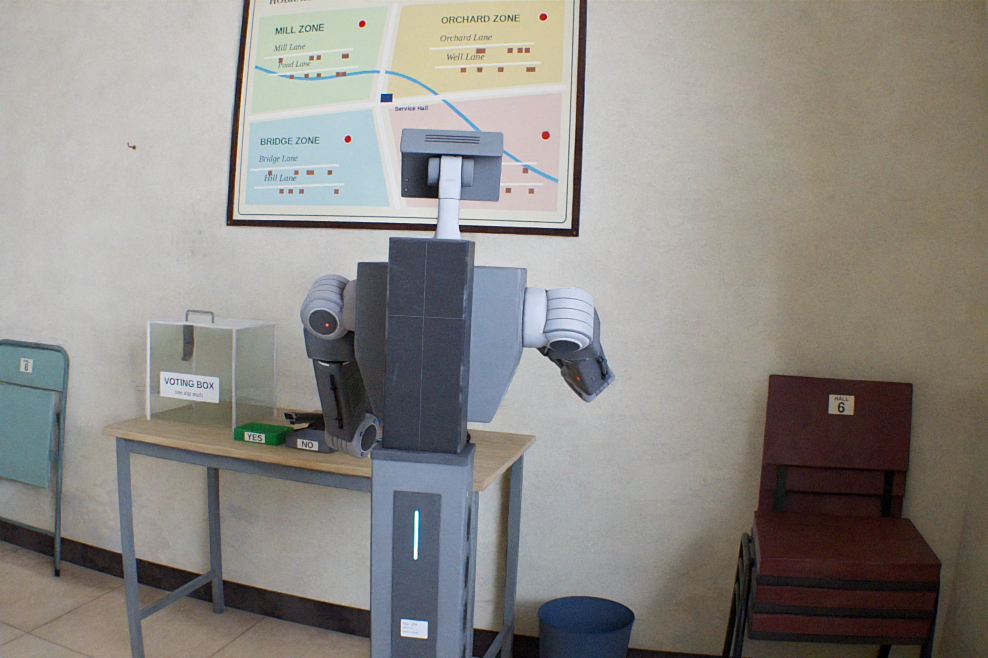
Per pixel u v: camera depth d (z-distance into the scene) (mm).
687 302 2363
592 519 2462
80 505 2950
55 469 2973
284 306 2672
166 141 2760
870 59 2189
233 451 2074
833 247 2251
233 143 2674
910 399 2110
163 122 2760
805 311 2281
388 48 2533
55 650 2249
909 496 2224
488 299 1488
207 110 2713
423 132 1577
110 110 2820
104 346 2871
